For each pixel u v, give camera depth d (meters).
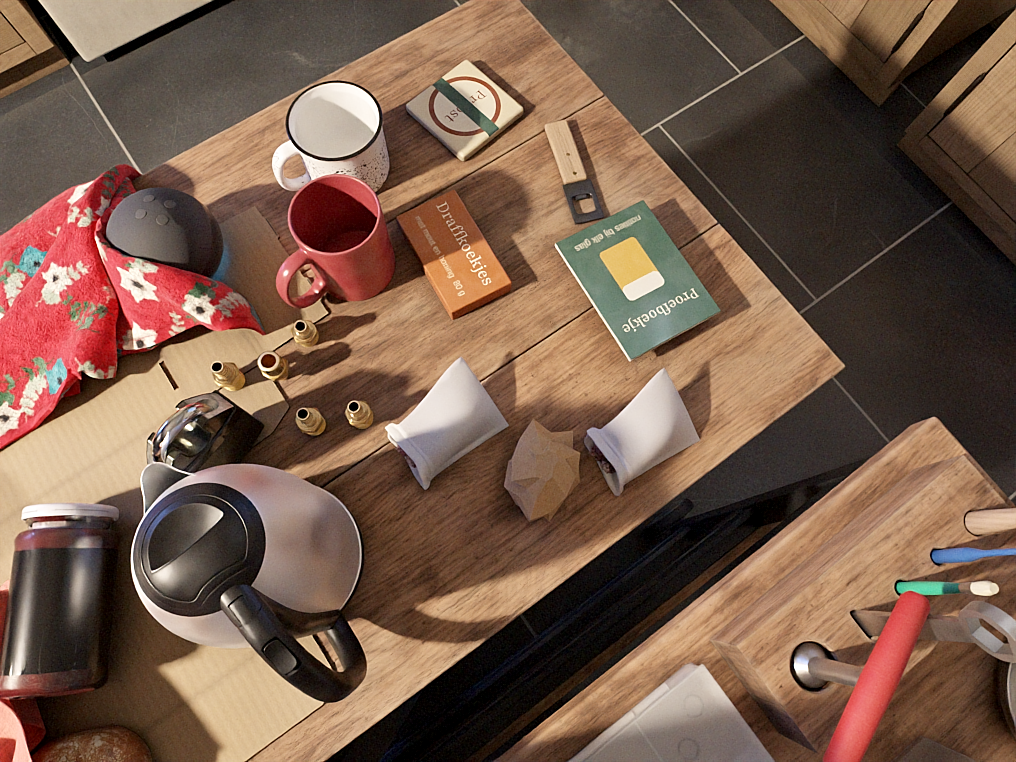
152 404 0.614
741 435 0.626
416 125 0.713
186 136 1.627
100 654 0.514
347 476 0.603
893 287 1.570
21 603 0.492
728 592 0.527
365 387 0.628
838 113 1.709
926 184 1.656
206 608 0.378
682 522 1.272
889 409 1.482
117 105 1.647
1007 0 1.613
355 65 0.734
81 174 1.588
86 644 0.503
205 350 0.630
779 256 1.584
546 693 0.860
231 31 1.723
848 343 1.525
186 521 0.387
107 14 1.548
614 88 1.708
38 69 1.641
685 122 1.685
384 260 0.618
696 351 0.649
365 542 0.587
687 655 0.512
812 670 0.444
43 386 0.599
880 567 0.475
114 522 0.582
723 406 0.634
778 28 1.783
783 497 0.811
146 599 0.385
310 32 1.729
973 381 1.508
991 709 0.508
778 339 0.656
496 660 1.307
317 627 0.472
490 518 0.597
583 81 0.737
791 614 0.464
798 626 0.462
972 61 1.366
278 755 0.537
